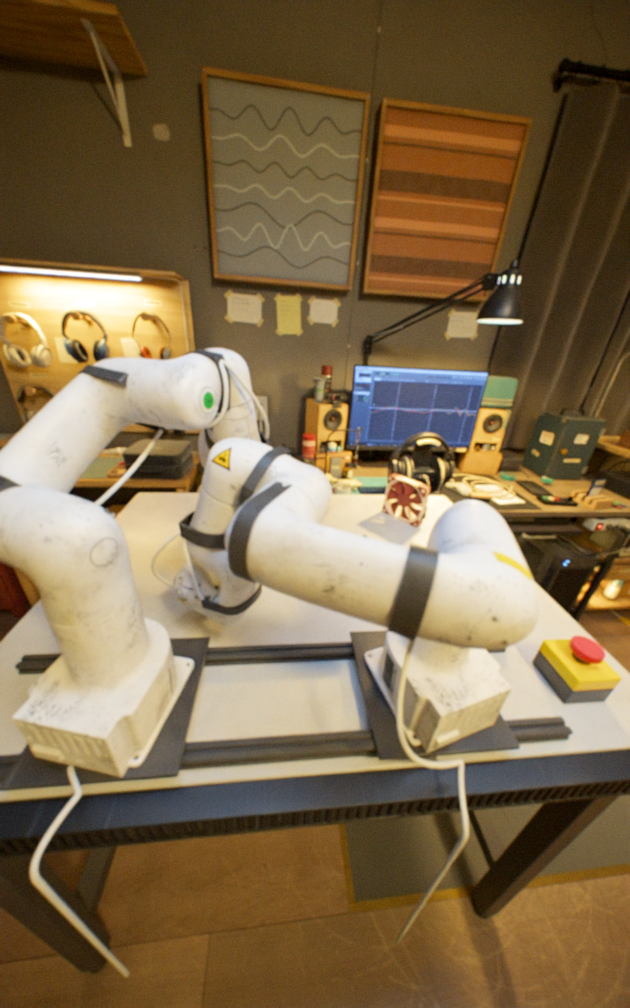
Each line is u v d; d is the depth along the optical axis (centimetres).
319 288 137.8
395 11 107.0
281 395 159.6
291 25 106.2
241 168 116.1
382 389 137.2
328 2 104.8
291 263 130.7
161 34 104.4
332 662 49.9
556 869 89.3
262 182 118.3
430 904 82.5
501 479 155.6
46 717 31.6
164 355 135.2
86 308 133.1
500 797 37.8
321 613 58.7
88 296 131.3
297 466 37.3
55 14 88.3
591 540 169.9
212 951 74.4
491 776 37.9
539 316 146.9
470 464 158.2
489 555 24.8
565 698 45.5
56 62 104.4
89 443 38.8
